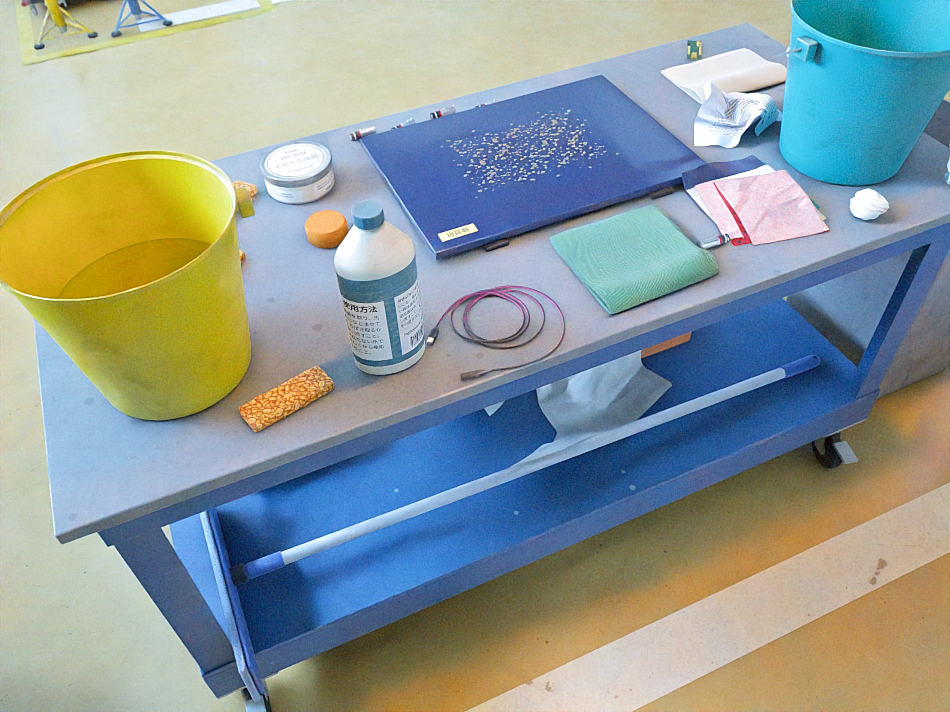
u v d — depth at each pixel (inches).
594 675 60.44
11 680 61.85
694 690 59.48
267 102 121.09
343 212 52.14
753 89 60.43
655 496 62.22
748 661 60.81
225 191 38.37
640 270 46.28
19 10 147.14
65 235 39.93
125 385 37.83
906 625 62.28
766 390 66.91
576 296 45.86
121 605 65.79
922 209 50.18
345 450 42.66
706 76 61.84
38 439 78.05
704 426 64.57
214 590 56.27
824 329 79.31
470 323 44.66
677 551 67.33
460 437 64.70
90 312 33.22
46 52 135.23
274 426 40.13
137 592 66.54
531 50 129.46
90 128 117.75
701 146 55.88
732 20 134.19
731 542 67.72
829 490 70.88
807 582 64.94
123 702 60.39
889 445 73.95
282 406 40.25
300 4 144.73
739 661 60.83
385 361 41.35
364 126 59.29
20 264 37.34
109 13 145.03
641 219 49.41
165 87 125.42
